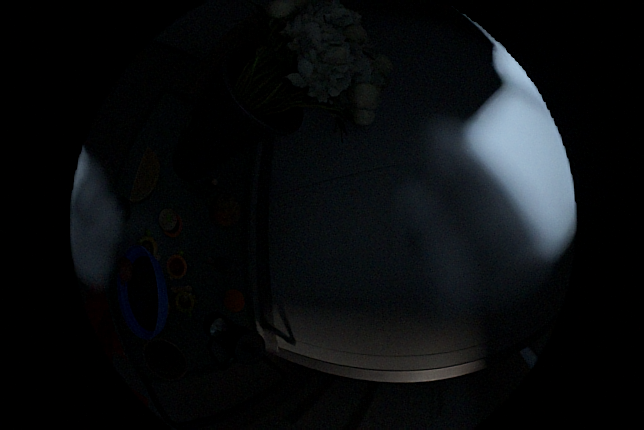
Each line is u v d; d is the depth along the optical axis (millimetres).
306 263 451
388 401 1032
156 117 200
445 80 284
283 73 126
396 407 876
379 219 372
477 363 163
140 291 149
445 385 902
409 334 293
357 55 112
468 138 266
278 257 503
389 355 303
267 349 486
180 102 259
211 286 367
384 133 387
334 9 50
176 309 253
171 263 269
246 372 974
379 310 340
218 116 163
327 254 425
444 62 270
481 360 159
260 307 518
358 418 822
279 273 494
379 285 351
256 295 536
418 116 340
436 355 243
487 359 148
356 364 337
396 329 311
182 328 248
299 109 267
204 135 194
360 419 799
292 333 444
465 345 209
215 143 212
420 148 336
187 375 177
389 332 318
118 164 116
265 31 64
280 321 472
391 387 1301
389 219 361
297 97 209
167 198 278
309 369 1756
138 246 163
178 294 251
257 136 222
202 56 628
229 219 409
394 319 319
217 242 412
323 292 415
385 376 288
